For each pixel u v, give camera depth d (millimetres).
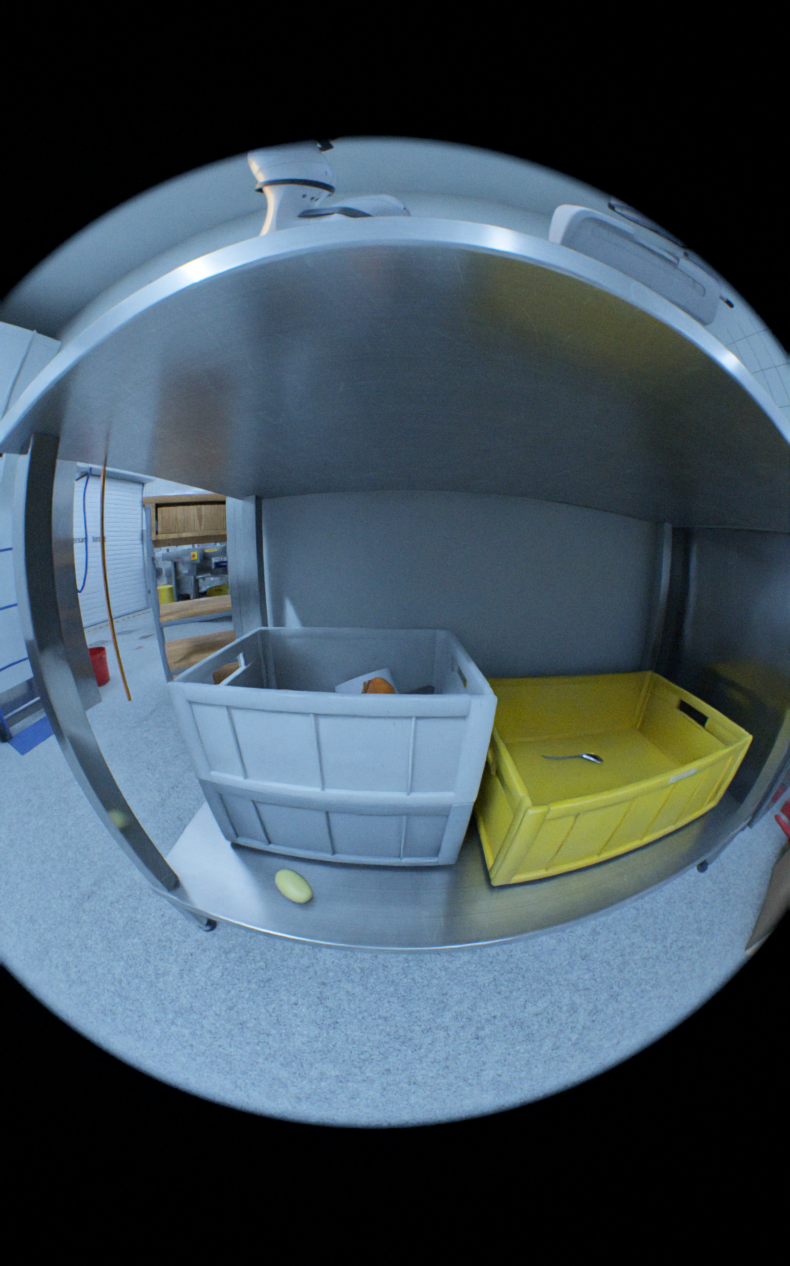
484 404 233
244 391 198
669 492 334
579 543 695
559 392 178
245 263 57
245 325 111
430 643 577
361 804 341
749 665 323
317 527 745
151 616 3607
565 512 677
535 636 776
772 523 183
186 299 69
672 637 640
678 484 282
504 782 372
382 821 356
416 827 356
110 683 1416
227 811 382
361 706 301
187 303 73
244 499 650
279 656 608
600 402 170
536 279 61
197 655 1235
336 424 300
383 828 360
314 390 216
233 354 140
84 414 135
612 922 270
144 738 956
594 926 282
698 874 243
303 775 342
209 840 402
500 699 651
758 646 295
